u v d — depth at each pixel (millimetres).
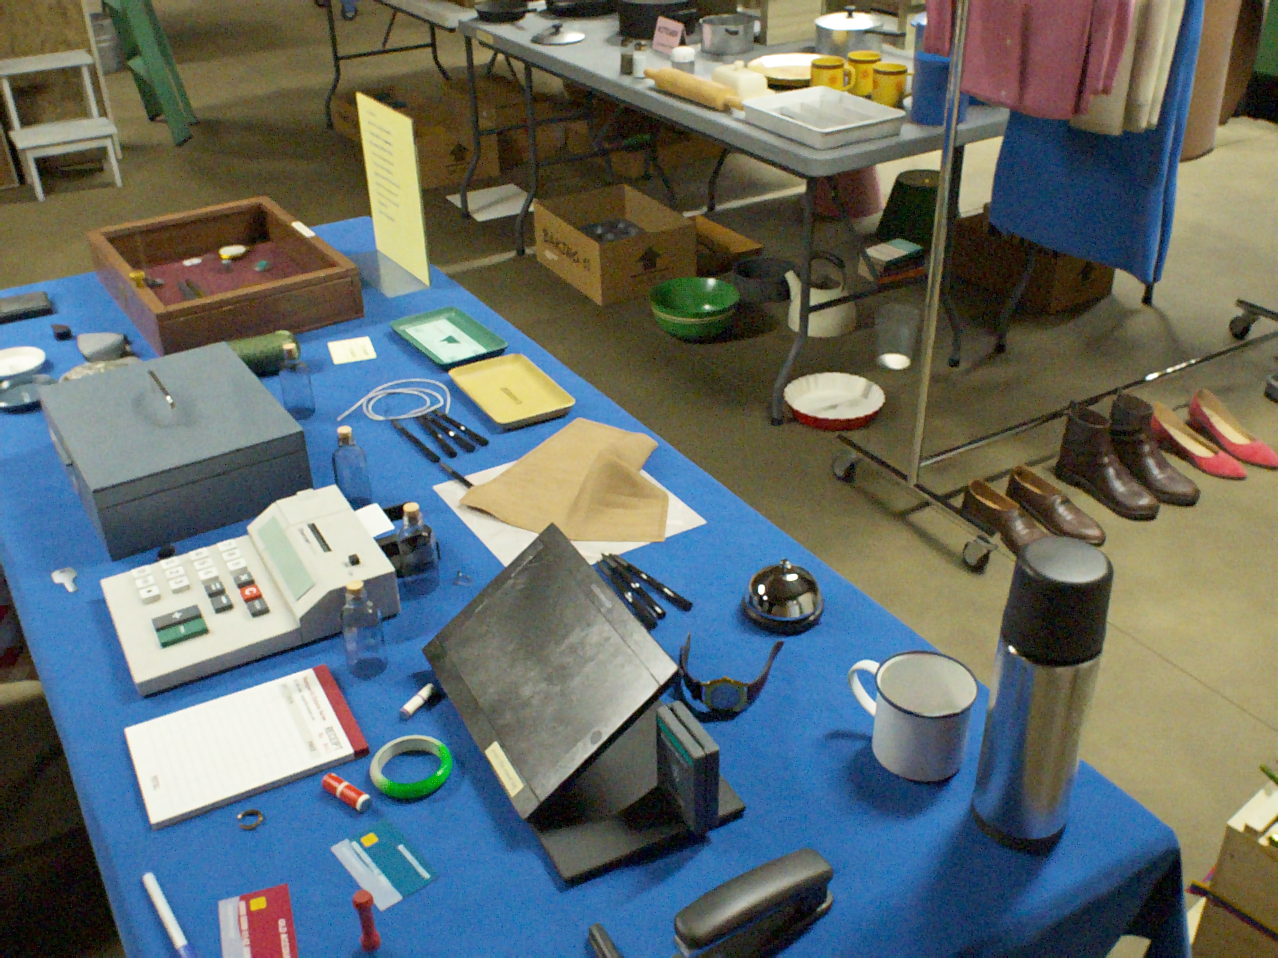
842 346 3601
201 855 1055
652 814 1068
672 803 1072
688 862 1037
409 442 1650
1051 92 2296
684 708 1051
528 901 1007
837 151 2697
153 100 5770
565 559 1203
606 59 3465
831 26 3321
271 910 1004
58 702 1229
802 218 4513
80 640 1308
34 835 2079
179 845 1065
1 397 1776
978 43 2425
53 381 1796
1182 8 2212
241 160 5269
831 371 3467
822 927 979
